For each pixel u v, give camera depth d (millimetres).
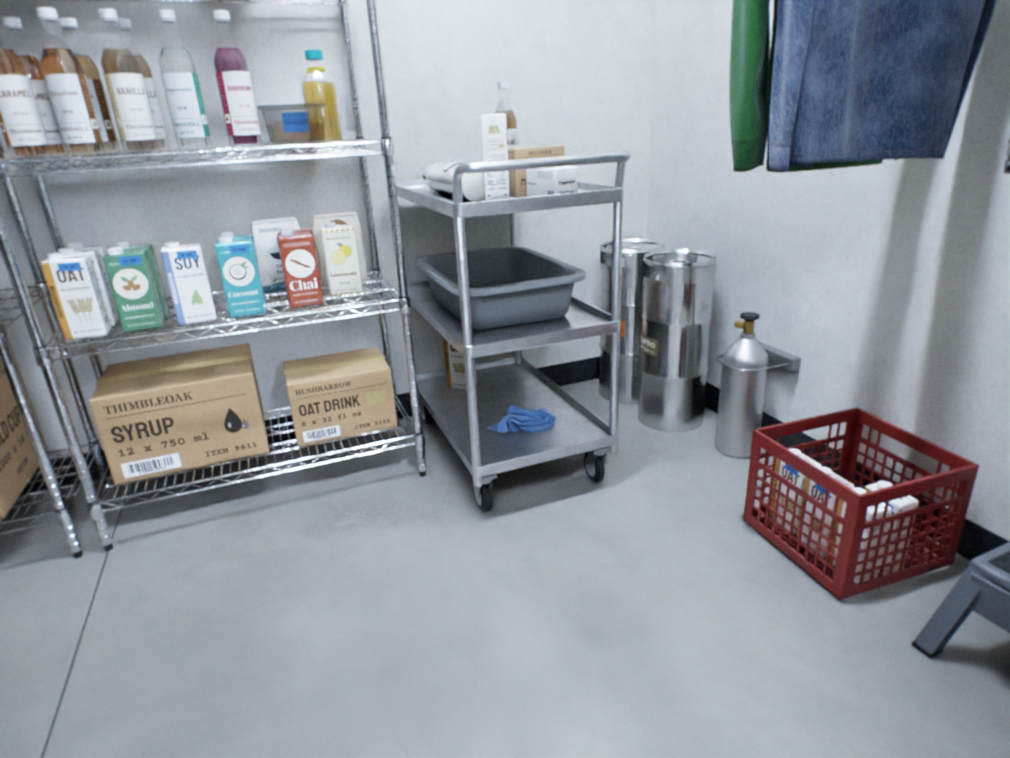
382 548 1662
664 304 2040
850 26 1106
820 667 1246
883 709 1154
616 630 1359
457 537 1690
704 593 1450
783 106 1128
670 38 2185
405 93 2024
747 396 1917
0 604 1533
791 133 1129
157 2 1721
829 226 1714
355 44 1927
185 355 1947
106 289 1633
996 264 1343
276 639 1382
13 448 1720
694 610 1402
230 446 1822
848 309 1704
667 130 2287
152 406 1706
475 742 1130
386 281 1996
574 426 1913
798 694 1191
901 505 1383
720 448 2028
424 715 1186
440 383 2283
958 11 1172
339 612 1449
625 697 1202
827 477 1372
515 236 2250
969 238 1384
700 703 1182
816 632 1328
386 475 2009
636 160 2400
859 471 1765
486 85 2107
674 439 2141
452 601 1465
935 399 1521
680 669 1256
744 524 1684
